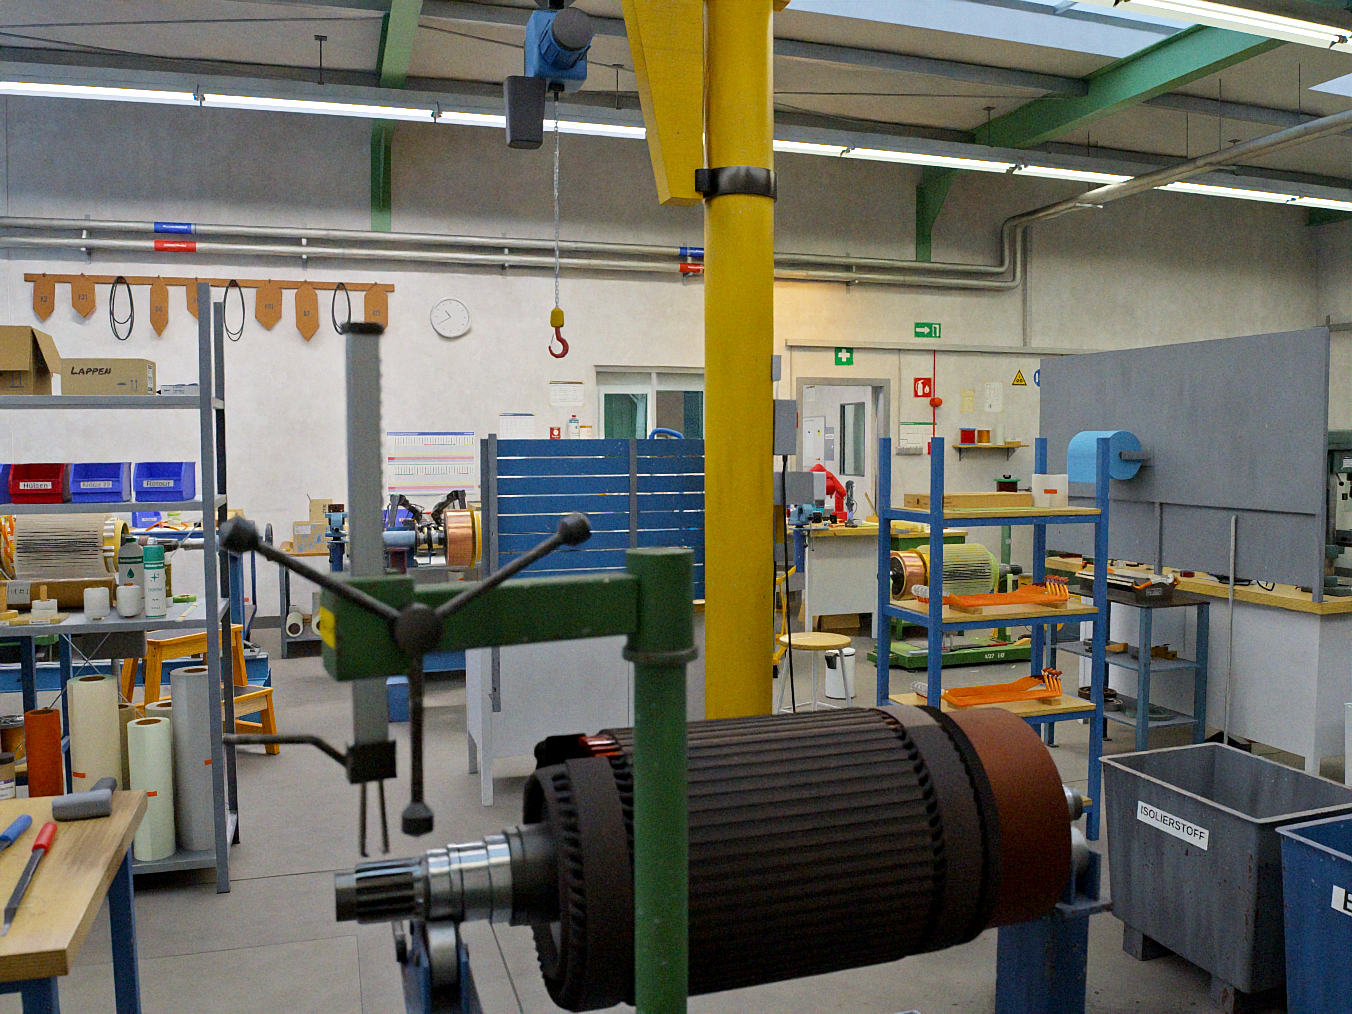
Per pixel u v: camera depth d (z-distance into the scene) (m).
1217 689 4.734
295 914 3.352
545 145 9.078
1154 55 7.267
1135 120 8.944
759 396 4.117
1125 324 11.027
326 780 4.715
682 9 4.000
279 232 8.311
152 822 3.460
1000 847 1.426
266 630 8.514
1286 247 11.660
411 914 1.335
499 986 2.913
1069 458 5.186
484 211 8.953
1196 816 2.764
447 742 5.333
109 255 8.088
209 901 3.437
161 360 8.247
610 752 1.397
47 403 3.271
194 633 4.850
